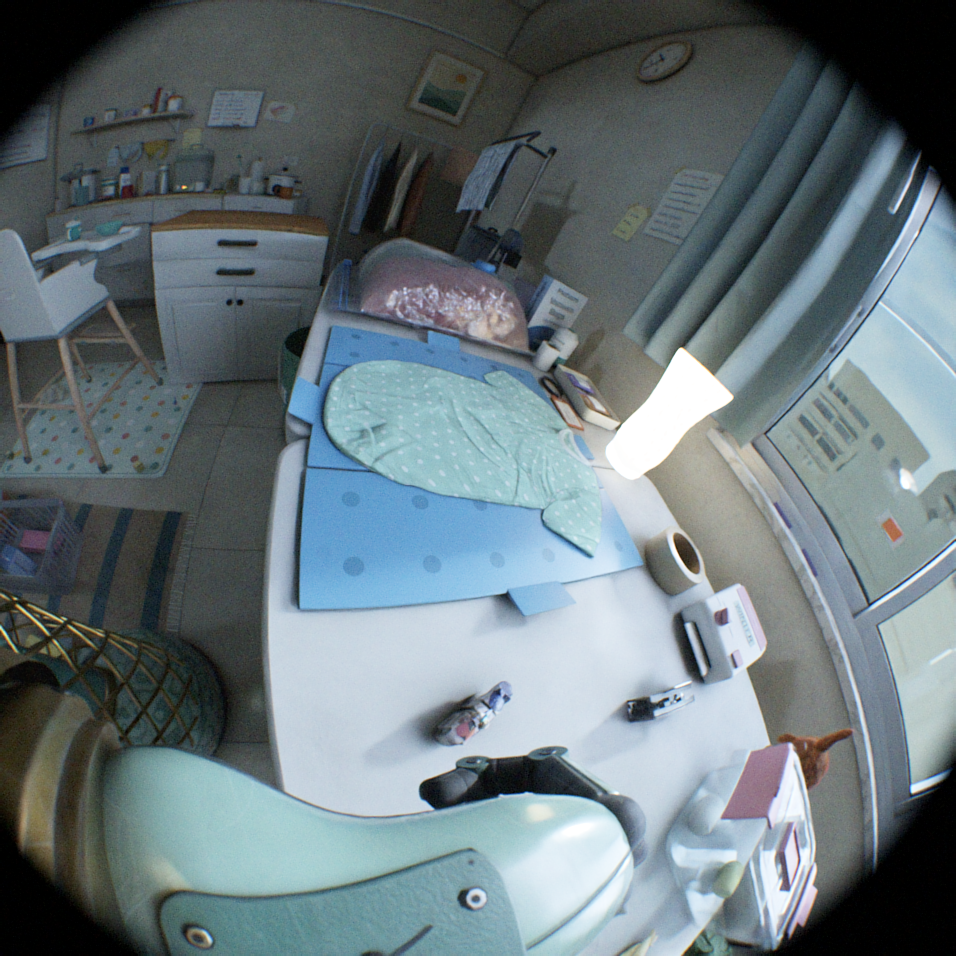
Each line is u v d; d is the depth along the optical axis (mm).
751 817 78
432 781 61
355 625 210
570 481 425
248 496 962
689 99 320
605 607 313
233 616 707
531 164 1163
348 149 1283
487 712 176
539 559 313
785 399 367
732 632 286
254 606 756
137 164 664
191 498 850
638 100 482
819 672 268
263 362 1274
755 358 370
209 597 703
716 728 241
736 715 262
